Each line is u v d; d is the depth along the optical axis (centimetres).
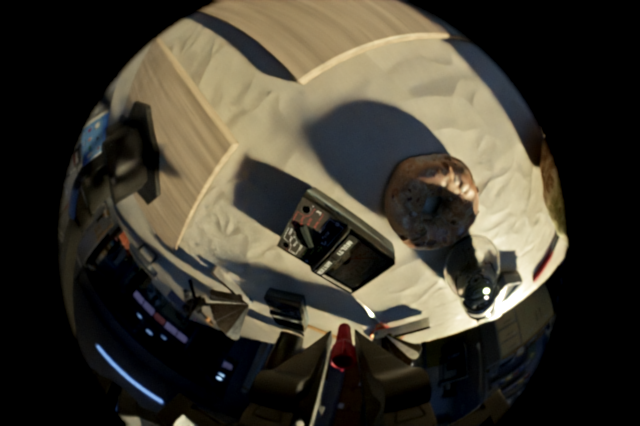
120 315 173.2
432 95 5.8
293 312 25.3
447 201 9.0
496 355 52.2
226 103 9.7
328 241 13.8
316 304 26.5
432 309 19.9
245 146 12.5
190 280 40.5
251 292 30.9
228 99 9.4
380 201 12.8
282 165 13.0
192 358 445.1
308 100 9.0
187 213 18.8
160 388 92.3
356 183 12.4
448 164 7.0
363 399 6.1
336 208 12.9
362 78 6.9
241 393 212.7
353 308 24.4
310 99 8.9
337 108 9.0
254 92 8.9
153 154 12.2
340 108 8.9
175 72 5.2
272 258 21.6
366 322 26.6
